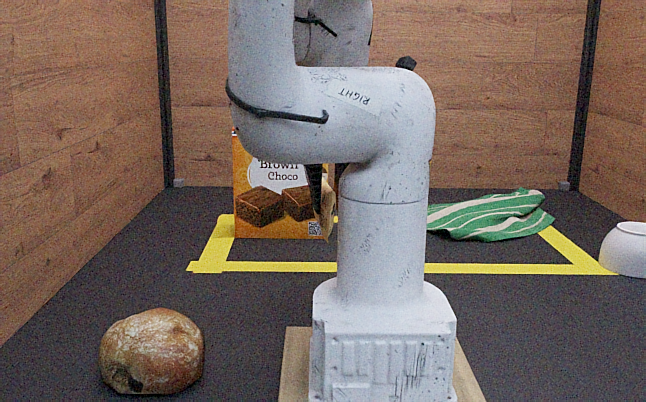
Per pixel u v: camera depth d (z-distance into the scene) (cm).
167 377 56.7
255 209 102.3
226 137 137.3
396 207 53.2
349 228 55.1
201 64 133.2
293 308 76.9
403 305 55.8
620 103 120.3
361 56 66.2
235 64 47.1
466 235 102.7
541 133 137.7
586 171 135.1
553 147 138.5
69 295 80.0
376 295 55.3
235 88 48.2
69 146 84.8
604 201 126.6
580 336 70.4
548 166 139.6
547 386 60.1
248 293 81.3
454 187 140.7
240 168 100.6
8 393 57.9
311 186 74.8
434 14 131.0
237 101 48.1
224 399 57.3
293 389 57.5
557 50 133.2
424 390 53.5
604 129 126.8
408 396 53.6
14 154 69.3
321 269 90.0
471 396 56.7
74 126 86.5
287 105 47.8
